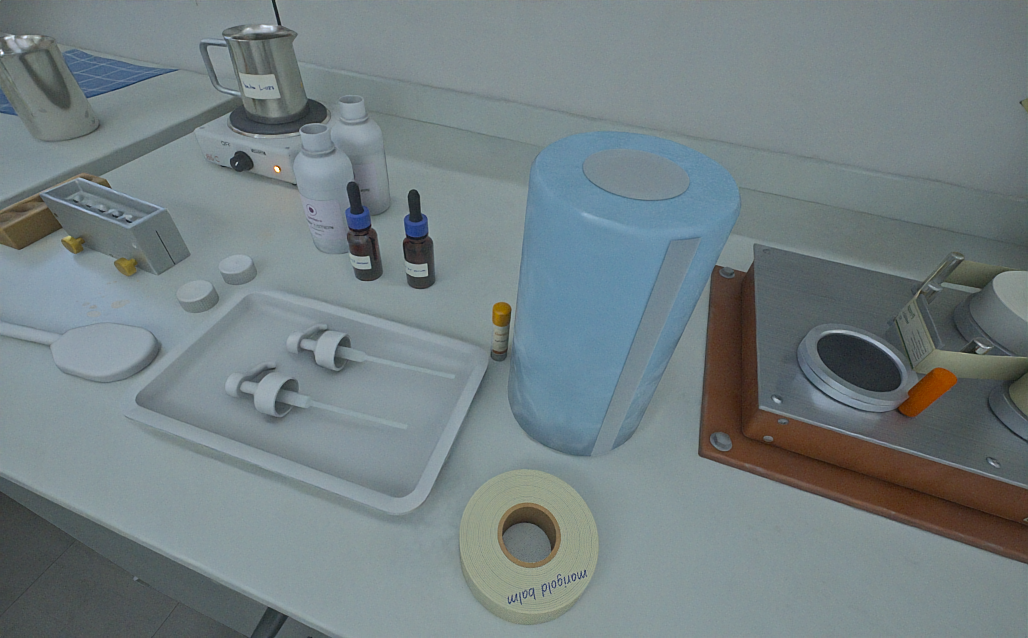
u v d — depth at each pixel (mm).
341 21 811
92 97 848
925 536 353
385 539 332
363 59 843
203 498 346
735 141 721
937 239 651
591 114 769
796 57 628
